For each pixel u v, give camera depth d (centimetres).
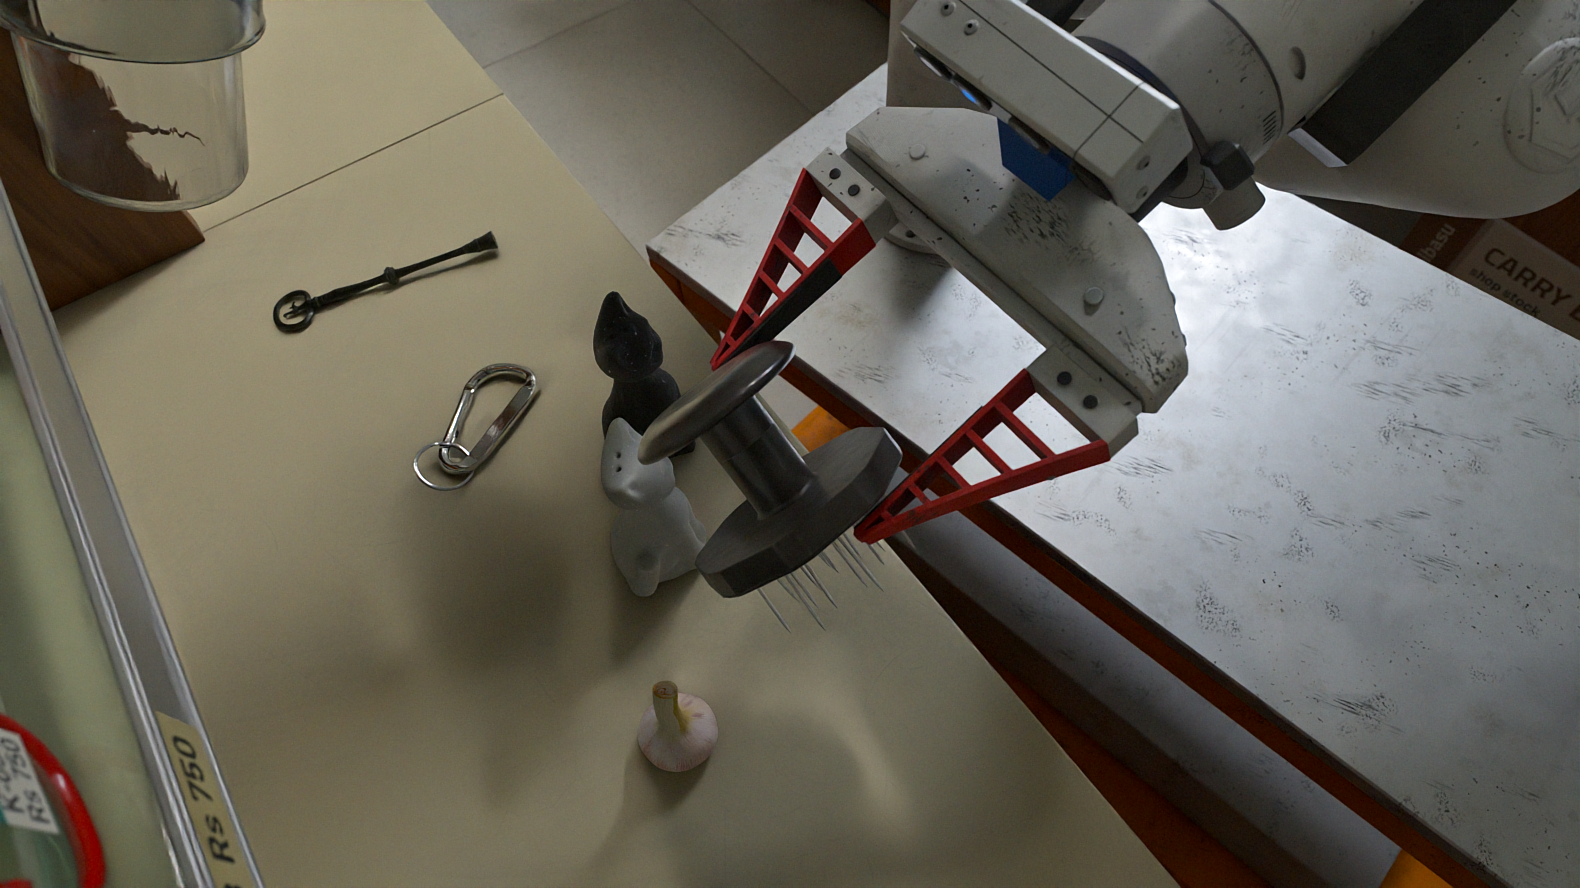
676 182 177.1
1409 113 30.9
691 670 46.4
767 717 45.1
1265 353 70.2
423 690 46.4
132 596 22.6
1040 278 30.2
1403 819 54.4
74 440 24.9
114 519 24.2
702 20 202.1
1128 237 29.6
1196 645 58.9
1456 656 57.9
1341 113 30.9
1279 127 30.4
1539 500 63.1
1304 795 87.1
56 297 59.7
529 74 195.1
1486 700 56.5
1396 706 56.5
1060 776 43.2
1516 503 63.1
